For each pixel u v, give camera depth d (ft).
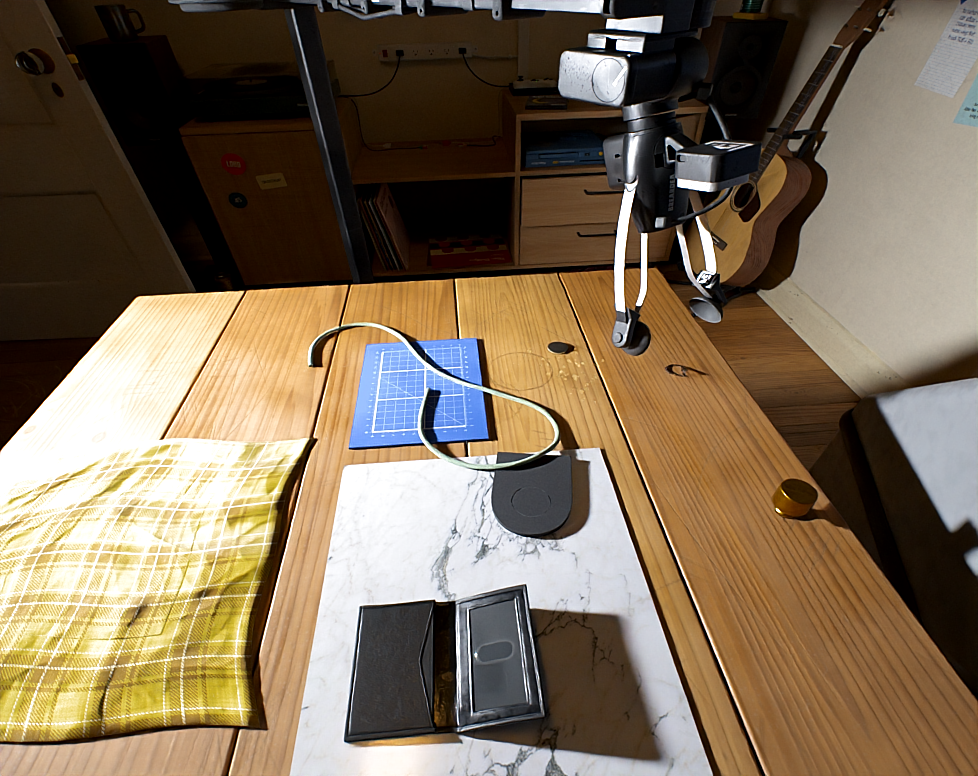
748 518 1.388
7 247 5.372
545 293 2.353
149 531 1.397
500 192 7.397
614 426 1.674
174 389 1.874
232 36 5.988
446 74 6.430
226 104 5.263
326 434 1.675
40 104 4.435
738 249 5.727
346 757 0.986
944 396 1.605
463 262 6.751
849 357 5.279
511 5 1.295
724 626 1.167
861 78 4.931
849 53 5.051
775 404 5.068
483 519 1.400
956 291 4.163
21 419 5.153
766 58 5.540
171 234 7.659
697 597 1.221
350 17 5.943
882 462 1.874
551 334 2.094
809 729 1.008
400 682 1.071
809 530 1.355
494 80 6.518
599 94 1.300
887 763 0.963
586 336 2.078
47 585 1.280
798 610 1.191
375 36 6.092
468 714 1.020
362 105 6.610
